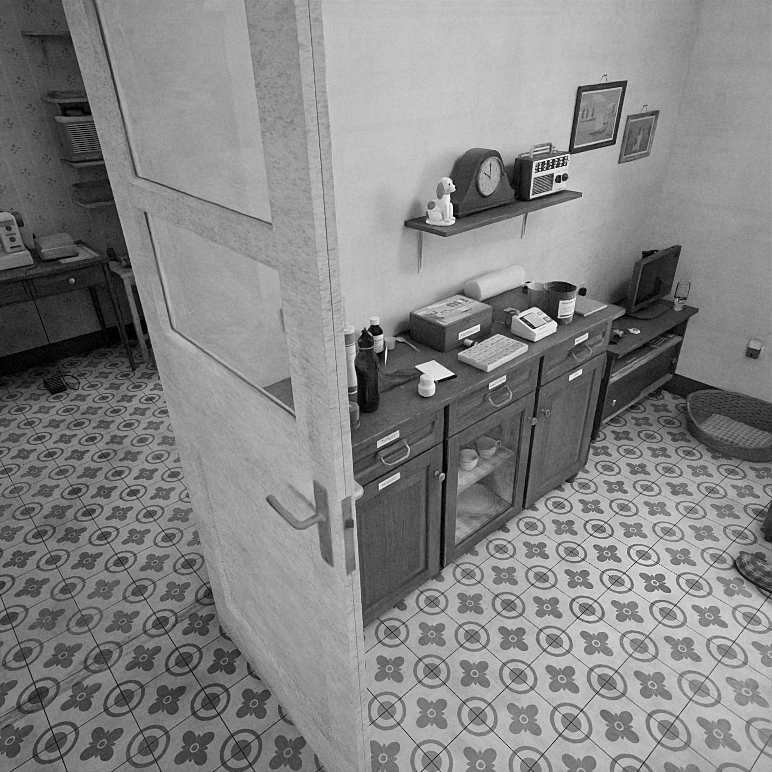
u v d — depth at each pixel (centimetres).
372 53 172.3
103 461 305.0
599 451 302.3
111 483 289.5
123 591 232.2
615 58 247.3
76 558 247.9
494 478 254.4
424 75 187.2
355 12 164.4
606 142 263.8
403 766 174.4
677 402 340.7
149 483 288.7
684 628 212.3
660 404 339.3
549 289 228.9
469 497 252.9
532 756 176.1
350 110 174.4
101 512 271.7
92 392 366.3
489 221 202.8
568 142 247.7
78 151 349.5
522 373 207.8
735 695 191.3
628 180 289.6
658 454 299.2
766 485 277.5
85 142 350.1
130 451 311.9
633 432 316.1
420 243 212.7
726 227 297.2
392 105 183.4
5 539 258.8
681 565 237.0
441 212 196.8
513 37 205.9
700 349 327.9
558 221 264.1
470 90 201.9
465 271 235.2
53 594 232.2
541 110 229.3
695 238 309.9
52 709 192.6
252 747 180.1
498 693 192.6
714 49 276.3
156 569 241.3
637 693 192.0
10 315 376.5
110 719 189.0
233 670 201.8
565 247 275.6
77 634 216.2
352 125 176.7
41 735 185.7
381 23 170.8
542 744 178.9
